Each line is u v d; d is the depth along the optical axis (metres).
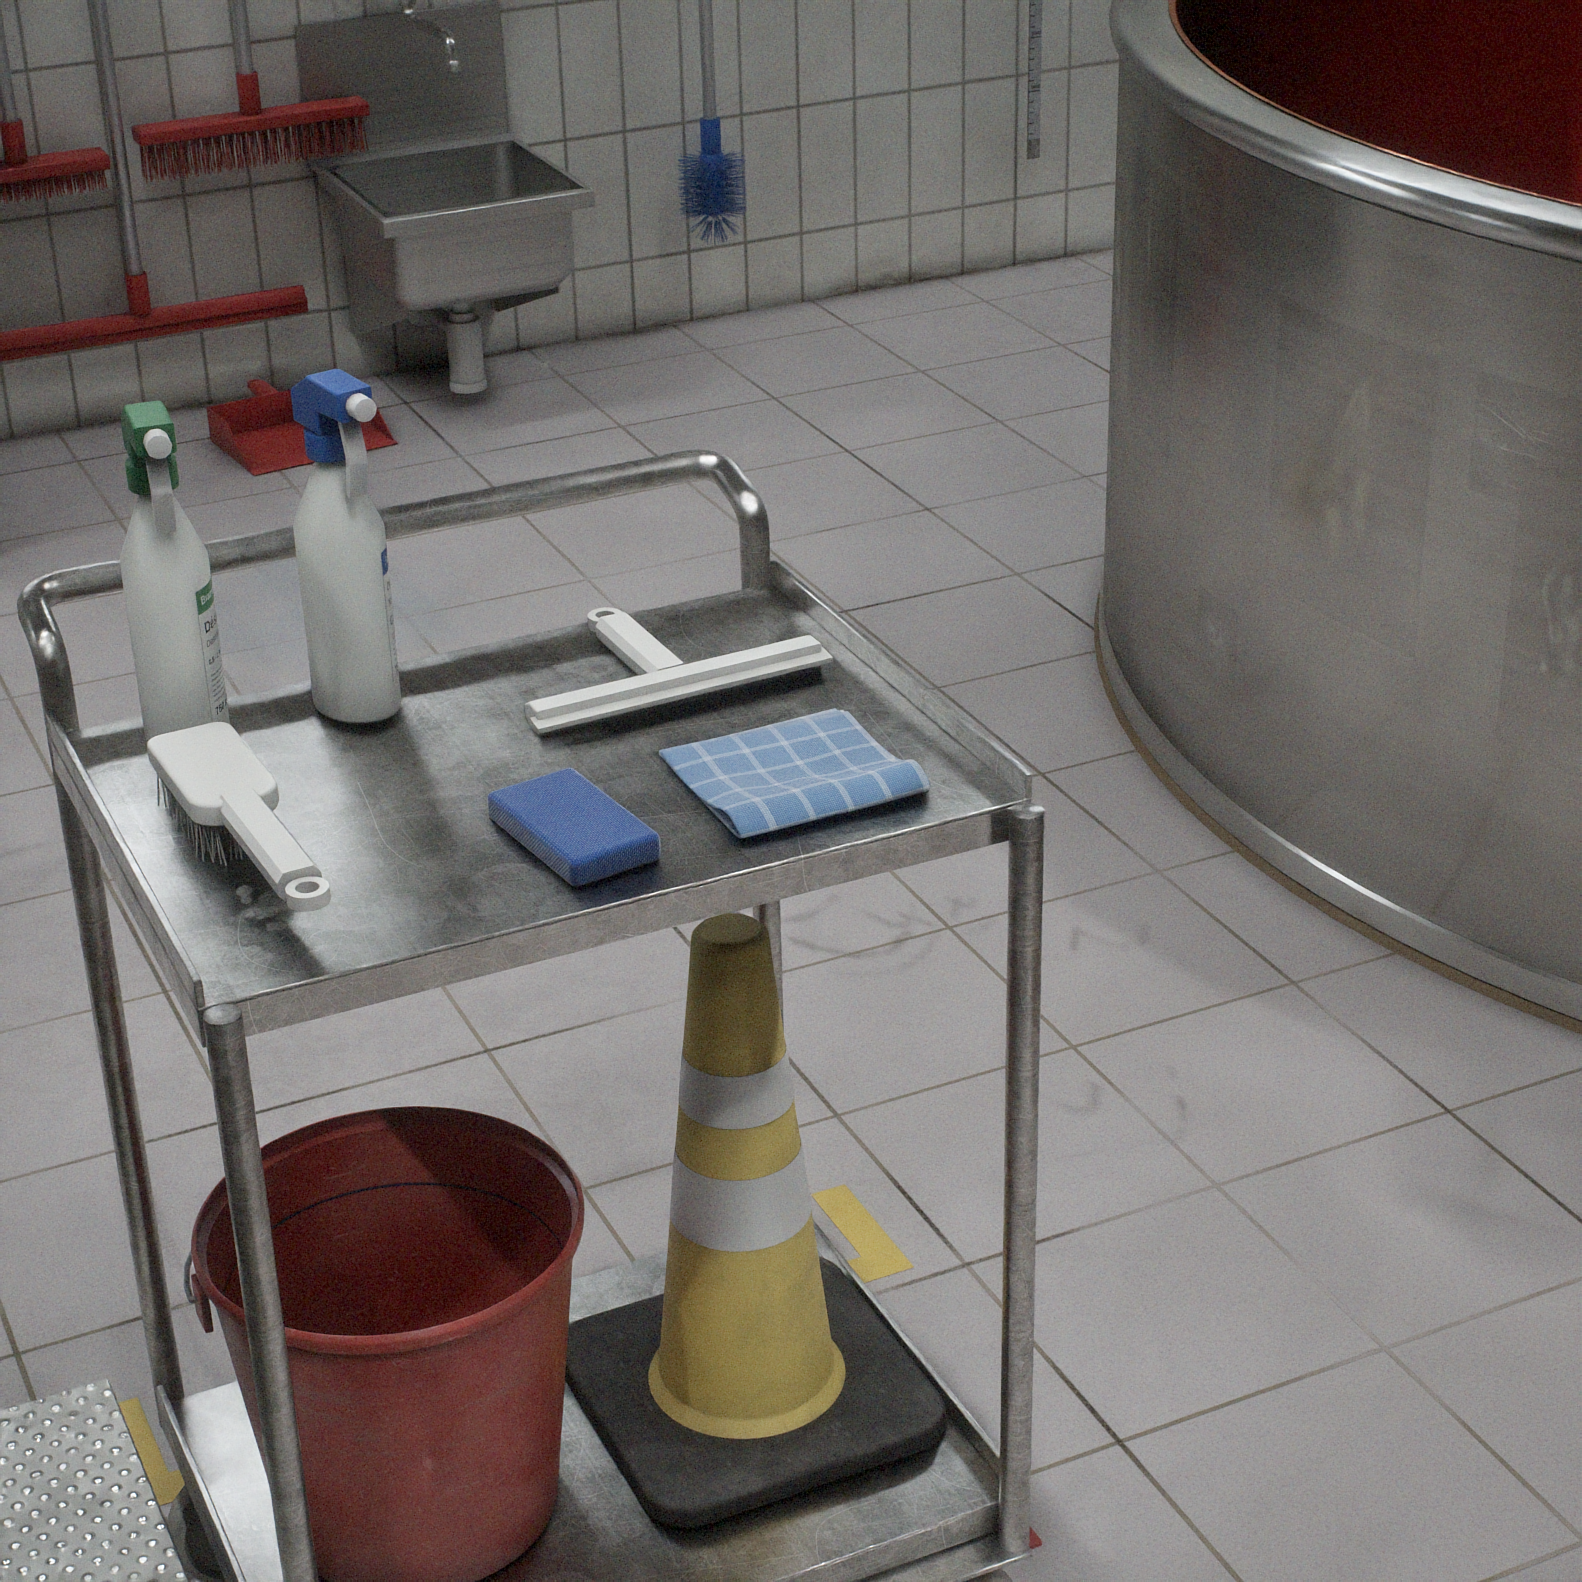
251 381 5.154
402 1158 2.316
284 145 4.973
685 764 2.043
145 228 5.001
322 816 1.999
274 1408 1.903
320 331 5.222
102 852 2.004
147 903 1.867
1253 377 3.375
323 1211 2.309
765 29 5.354
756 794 1.982
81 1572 2.242
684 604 2.307
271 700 2.166
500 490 2.291
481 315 5.347
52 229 4.931
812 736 2.076
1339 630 3.341
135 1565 2.248
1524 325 2.980
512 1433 2.163
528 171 5.097
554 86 5.220
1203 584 3.598
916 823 1.971
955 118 5.609
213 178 5.016
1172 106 3.429
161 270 5.045
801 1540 2.257
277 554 2.222
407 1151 2.314
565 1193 2.223
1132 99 3.659
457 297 4.889
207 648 2.040
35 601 2.133
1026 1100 2.084
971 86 5.595
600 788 2.027
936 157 5.627
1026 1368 2.203
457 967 1.850
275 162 4.963
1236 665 3.555
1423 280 3.068
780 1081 2.241
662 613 2.291
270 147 4.950
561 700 2.105
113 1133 2.302
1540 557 3.064
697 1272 2.296
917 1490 2.305
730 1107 2.227
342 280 5.199
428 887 1.907
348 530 2.049
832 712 2.114
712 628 2.265
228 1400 2.423
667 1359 2.361
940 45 5.528
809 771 2.030
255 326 5.164
